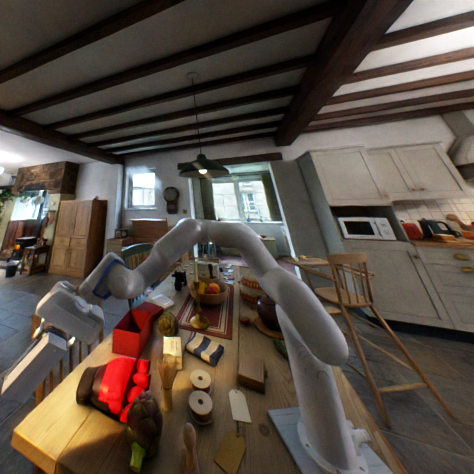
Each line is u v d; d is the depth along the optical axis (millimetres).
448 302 1720
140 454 407
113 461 417
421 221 2173
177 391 571
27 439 461
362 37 1137
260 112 2407
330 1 1104
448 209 2274
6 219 4870
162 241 568
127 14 1102
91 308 529
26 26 1225
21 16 1161
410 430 1028
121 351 719
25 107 2149
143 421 431
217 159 3634
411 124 2689
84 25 1227
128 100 2105
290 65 1544
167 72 1676
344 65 1360
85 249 3517
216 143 3429
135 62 1551
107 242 3449
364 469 384
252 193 5381
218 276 1411
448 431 1020
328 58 1325
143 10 1069
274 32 1226
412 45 1440
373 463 399
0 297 2678
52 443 451
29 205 5285
